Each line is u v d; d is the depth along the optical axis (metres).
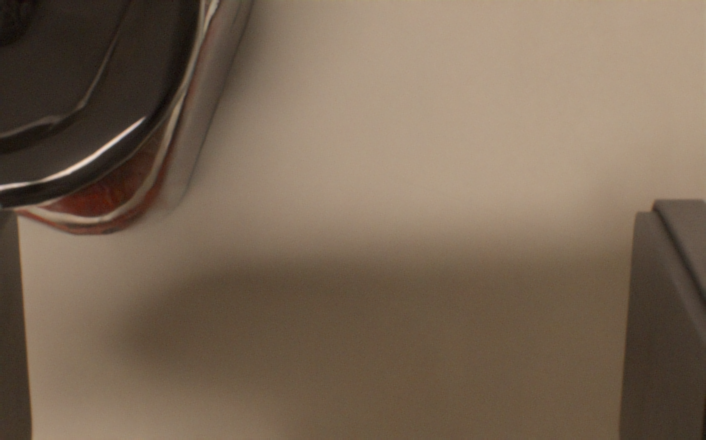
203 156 0.273
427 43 0.275
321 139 0.274
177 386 0.271
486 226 0.273
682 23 0.276
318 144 0.274
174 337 0.272
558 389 0.272
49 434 0.270
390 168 0.274
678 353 0.154
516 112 0.274
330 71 0.274
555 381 0.272
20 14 0.205
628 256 0.273
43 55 0.205
